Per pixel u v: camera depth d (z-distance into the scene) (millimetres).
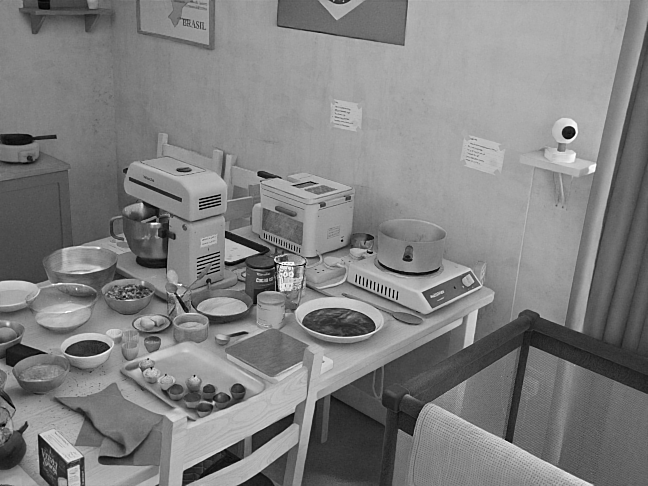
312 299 2168
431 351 2670
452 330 2339
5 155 3058
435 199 2510
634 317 2046
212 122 3228
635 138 1935
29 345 1831
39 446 1363
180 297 1992
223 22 3038
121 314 2011
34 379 1633
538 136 2205
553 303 2293
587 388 2123
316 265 2406
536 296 2328
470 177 2397
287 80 2862
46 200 3113
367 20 2535
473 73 2306
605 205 2076
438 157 2464
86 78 3577
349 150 2725
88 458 1446
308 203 2364
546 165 2077
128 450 1444
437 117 2432
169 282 1916
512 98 2235
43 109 3466
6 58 3276
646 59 1895
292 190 2441
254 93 3005
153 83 3460
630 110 1954
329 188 2488
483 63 2275
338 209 2454
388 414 1781
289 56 2827
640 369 1982
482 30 2253
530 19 2142
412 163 2543
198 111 3278
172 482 1421
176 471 1417
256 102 3009
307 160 2884
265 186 2483
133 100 3602
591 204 2095
